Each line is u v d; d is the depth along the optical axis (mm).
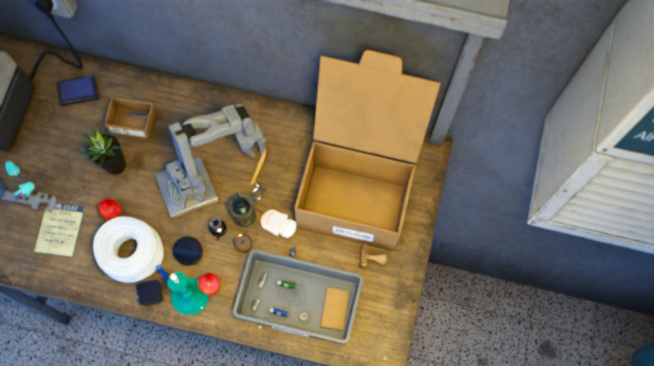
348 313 1252
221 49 1265
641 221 1019
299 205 1214
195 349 2130
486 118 1269
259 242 1291
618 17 889
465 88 1190
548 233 1734
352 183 1323
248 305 1253
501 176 1487
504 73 1119
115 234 1236
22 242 1284
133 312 1251
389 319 1255
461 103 1240
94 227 1295
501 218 1716
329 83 1100
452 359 2135
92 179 1321
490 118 1265
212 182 1323
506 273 2135
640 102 732
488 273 2181
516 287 2202
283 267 1273
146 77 1384
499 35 827
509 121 1259
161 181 1302
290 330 1197
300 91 1344
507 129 1289
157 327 2147
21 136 1343
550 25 983
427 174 1336
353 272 1278
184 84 1381
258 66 1291
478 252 2009
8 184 1315
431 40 1083
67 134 1346
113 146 1252
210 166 1333
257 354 2129
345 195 1316
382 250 1291
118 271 1216
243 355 2128
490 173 1486
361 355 1236
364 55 1034
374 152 1218
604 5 921
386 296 1267
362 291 1269
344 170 1315
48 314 1981
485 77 1143
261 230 1298
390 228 1299
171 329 2146
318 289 1263
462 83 1122
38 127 1349
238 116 1092
